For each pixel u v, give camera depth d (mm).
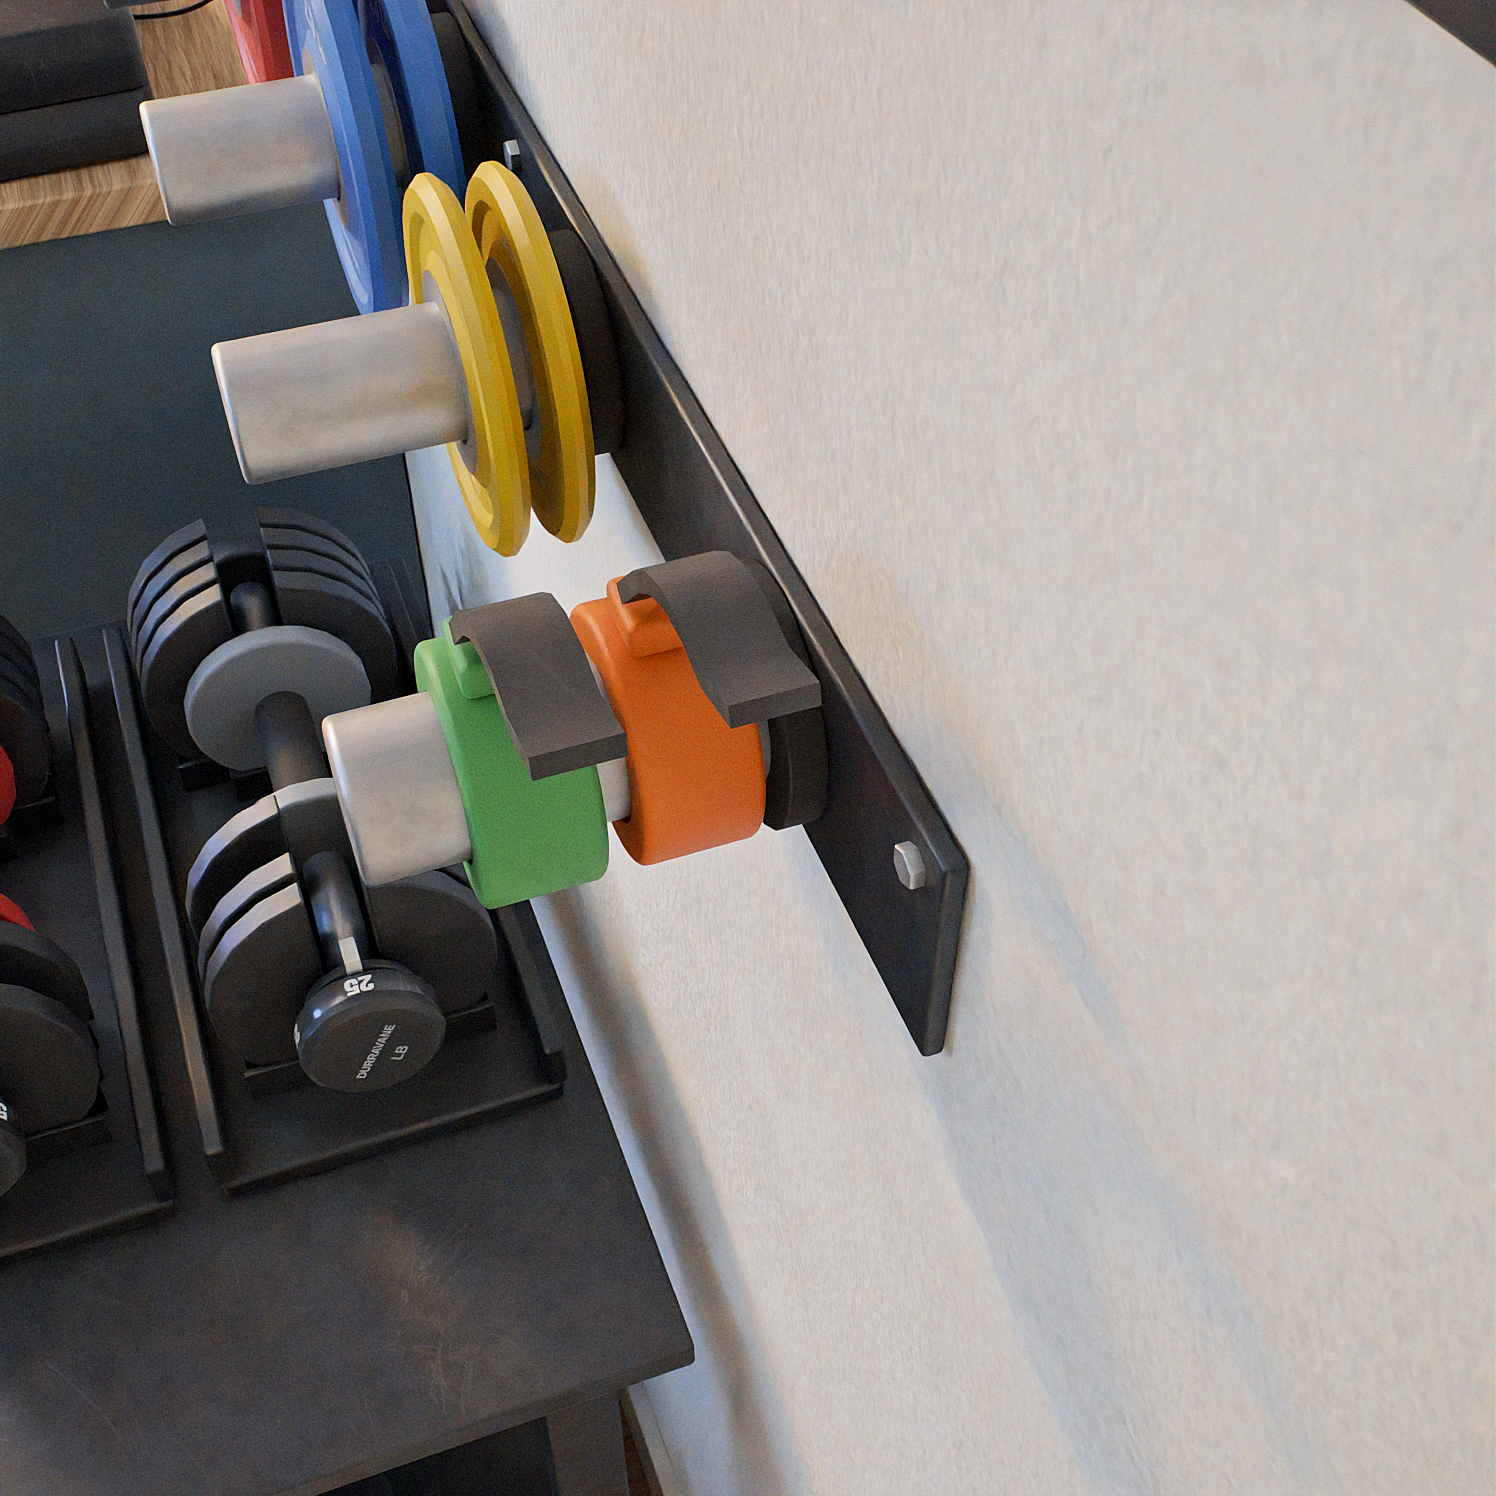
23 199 1175
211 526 1403
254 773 1164
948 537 412
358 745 497
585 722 413
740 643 434
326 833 1035
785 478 515
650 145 559
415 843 501
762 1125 773
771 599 514
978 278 363
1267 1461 375
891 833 479
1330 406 262
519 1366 938
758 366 512
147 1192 988
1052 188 324
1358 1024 298
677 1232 1090
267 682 1118
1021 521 372
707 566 456
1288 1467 366
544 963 1112
